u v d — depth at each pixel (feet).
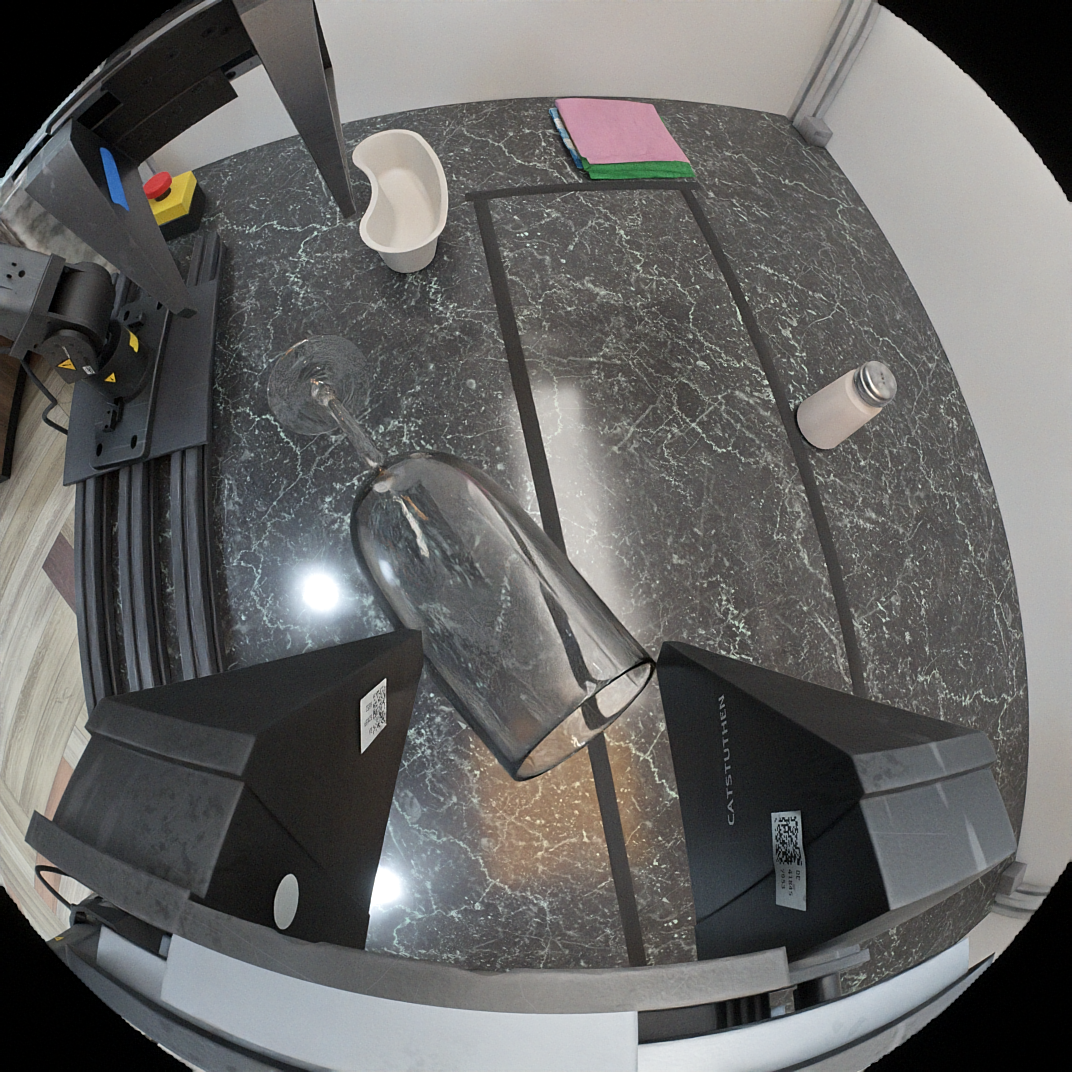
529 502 1.409
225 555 1.331
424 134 1.703
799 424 1.482
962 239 1.326
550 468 1.432
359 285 1.528
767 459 1.477
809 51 1.431
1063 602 1.190
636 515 1.418
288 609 1.314
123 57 0.226
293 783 0.185
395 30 1.303
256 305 1.499
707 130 1.809
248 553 1.337
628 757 1.284
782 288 1.625
